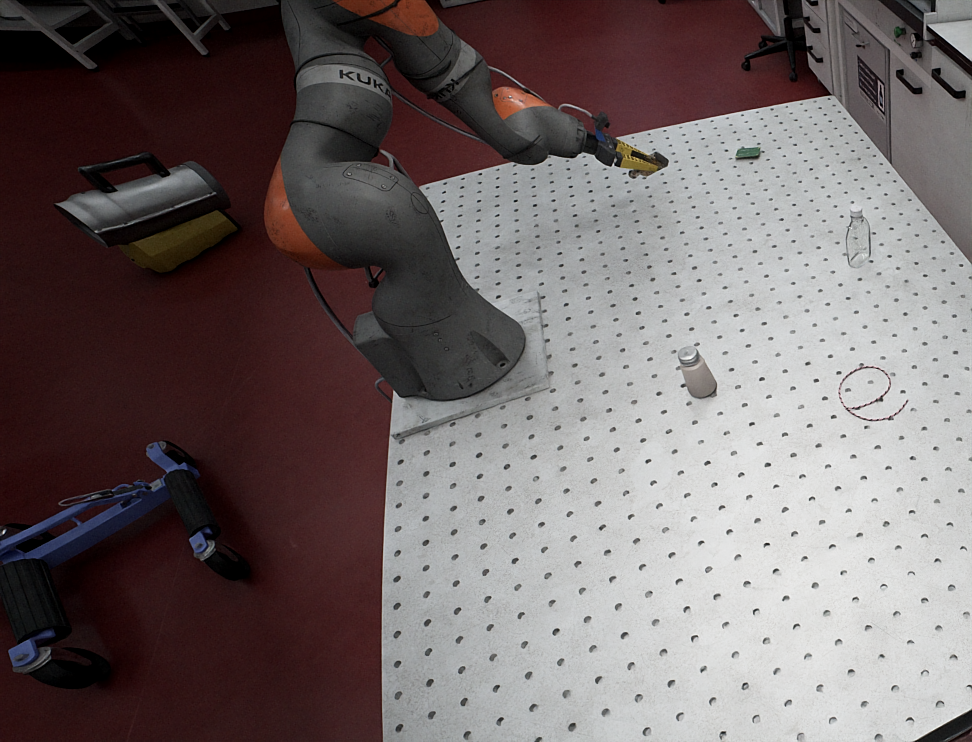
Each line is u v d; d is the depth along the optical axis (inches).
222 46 142.78
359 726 50.67
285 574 58.40
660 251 54.69
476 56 41.10
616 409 43.44
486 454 40.08
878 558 38.20
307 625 55.53
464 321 40.09
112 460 63.91
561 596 34.69
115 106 118.88
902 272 55.34
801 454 42.46
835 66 119.13
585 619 34.22
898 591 36.98
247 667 52.09
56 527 58.05
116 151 107.04
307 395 73.17
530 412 42.59
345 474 66.75
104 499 55.20
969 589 37.44
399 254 33.79
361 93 32.14
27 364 71.65
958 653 34.96
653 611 34.78
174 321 79.04
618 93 129.51
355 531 62.55
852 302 52.36
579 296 50.32
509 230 55.21
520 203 57.96
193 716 48.67
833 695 32.92
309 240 30.47
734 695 32.39
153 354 74.80
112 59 134.40
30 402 67.88
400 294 35.78
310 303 83.60
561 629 33.51
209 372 73.82
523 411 42.58
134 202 78.51
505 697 30.85
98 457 63.95
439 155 110.68
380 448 69.49
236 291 83.99
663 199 59.73
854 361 48.20
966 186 84.13
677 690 32.22
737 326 49.54
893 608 36.29
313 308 83.01
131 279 83.85
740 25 157.82
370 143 33.70
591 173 61.91
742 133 68.77
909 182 109.84
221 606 55.25
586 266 52.74
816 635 34.88
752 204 60.54
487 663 31.81
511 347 44.07
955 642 35.34
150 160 80.17
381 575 59.92
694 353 41.86
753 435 43.09
